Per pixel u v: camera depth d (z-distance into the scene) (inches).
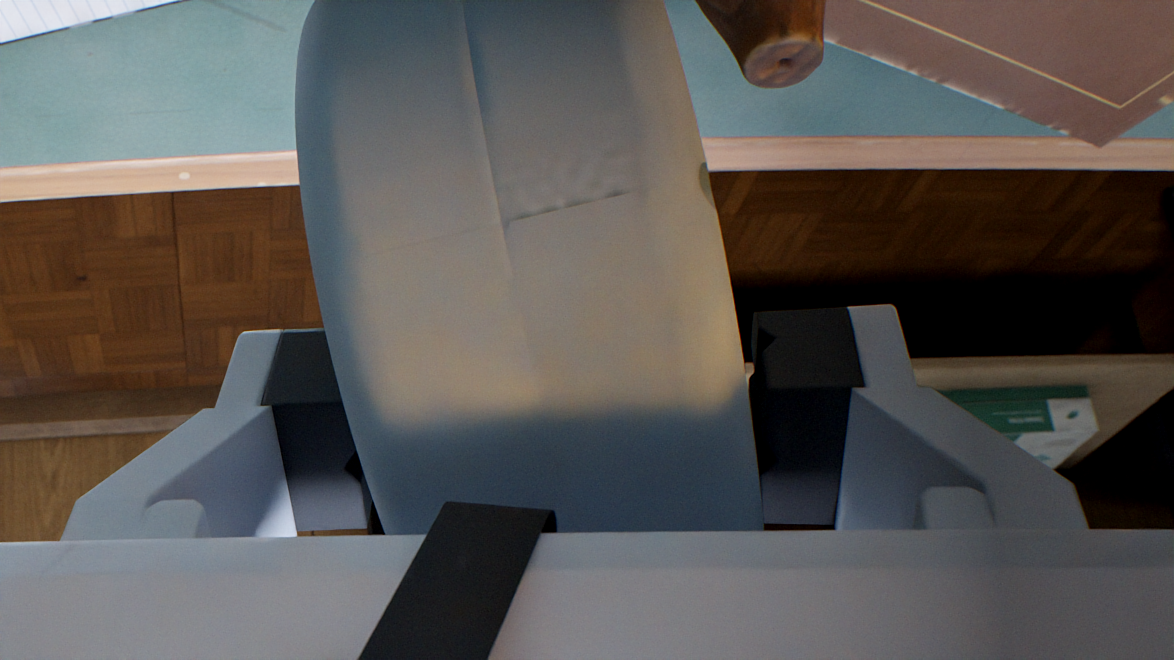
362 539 4.80
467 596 4.27
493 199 5.04
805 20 8.25
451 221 5.09
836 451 5.59
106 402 90.20
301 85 5.58
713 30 17.05
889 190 71.26
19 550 5.12
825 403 5.45
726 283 4.99
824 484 5.72
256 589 4.68
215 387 90.24
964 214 73.37
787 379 5.48
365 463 5.58
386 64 5.34
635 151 4.88
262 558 4.80
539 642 4.27
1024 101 16.27
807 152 19.48
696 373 5.03
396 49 5.37
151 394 90.25
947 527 4.67
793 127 18.95
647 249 4.90
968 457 4.90
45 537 88.47
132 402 90.14
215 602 4.67
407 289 5.16
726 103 18.44
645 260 4.91
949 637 3.96
